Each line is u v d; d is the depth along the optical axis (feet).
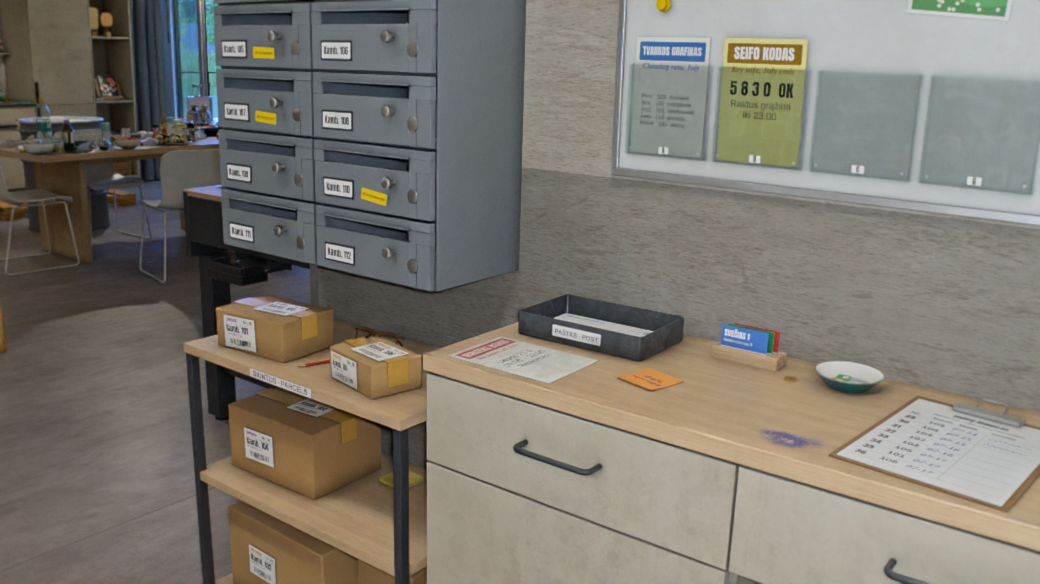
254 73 6.403
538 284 6.356
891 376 4.982
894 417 4.386
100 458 10.492
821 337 5.188
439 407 5.197
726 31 5.160
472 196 5.895
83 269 19.502
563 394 4.633
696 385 4.803
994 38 4.337
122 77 31.162
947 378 4.800
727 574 4.273
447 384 5.125
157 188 31.263
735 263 5.430
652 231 5.734
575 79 5.874
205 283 11.261
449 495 5.278
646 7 5.435
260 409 7.088
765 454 4.003
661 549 4.445
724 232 5.437
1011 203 4.426
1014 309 4.539
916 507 3.634
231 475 7.130
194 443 7.129
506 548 5.078
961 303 4.691
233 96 6.594
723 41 5.182
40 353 14.040
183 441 11.041
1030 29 4.235
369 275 6.049
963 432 4.218
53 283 18.268
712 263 5.522
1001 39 4.319
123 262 20.245
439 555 5.425
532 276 6.376
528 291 6.421
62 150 18.935
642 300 5.869
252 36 6.346
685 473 4.280
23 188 28.712
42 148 18.327
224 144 6.760
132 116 31.195
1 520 9.004
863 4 4.681
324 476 6.812
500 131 6.008
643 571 4.531
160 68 32.341
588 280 6.095
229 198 6.802
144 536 8.831
